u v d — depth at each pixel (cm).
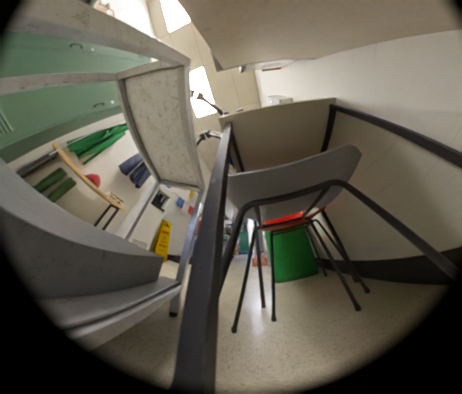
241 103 231.7
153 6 82.3
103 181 52.2
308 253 47.5
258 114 39.3
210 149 302.7
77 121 26.8
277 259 51.9
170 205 137.1
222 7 6.7
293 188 22.2
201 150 304.6
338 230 34.4
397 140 11.1
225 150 22.0
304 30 12.6
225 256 10.2
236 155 45.9
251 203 19.8
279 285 31.6
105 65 39.0
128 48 8.5
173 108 38.7
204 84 204.2
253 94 220.0
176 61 22.0
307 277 31.8
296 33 14.3
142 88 32.1
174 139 47.3
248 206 19.3
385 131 14.9
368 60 13.4
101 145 52.9
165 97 35.7
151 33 114.5
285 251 55.9
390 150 13.5
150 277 11.5
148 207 75.9
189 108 38.2
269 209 26.7
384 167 15.6
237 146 46.3
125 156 85.3
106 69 41.0
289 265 44.7
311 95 53.2
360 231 20.2
